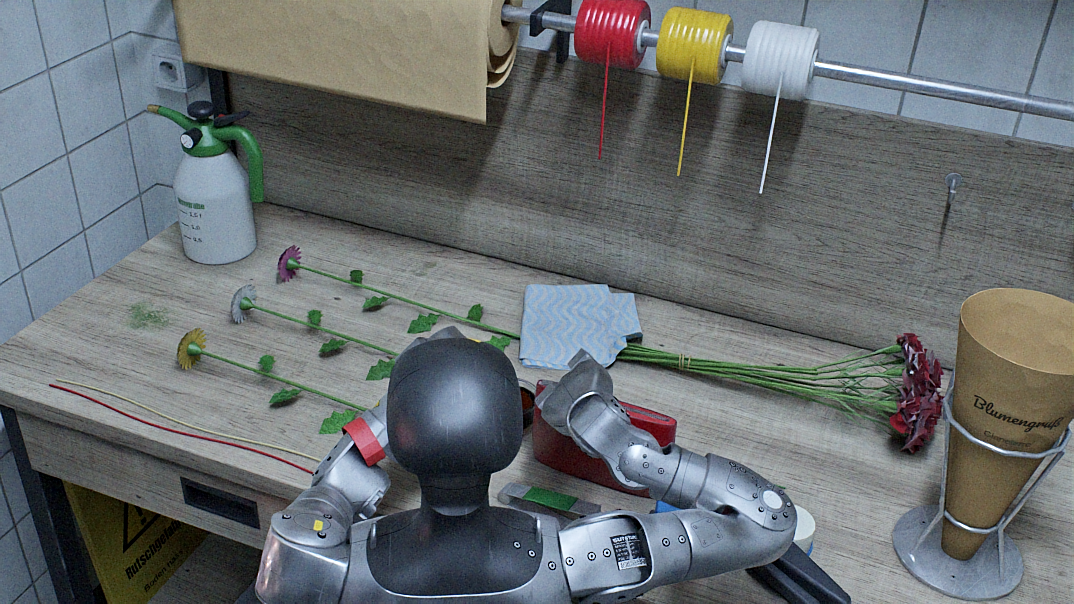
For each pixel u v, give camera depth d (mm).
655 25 1534
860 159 1471
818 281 1590
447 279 1732
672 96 1526
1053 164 1380
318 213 1883
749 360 1584
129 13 1875
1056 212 1410
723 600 1204
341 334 1555
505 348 1582
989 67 1396
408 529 939
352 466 1127
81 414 1419
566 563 953
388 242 1820
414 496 1319
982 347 1072
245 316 1614
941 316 1545
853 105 1487
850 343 1623
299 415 1436
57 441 1505
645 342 1611
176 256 1754
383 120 1731
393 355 1556
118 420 1411
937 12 1385
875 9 1412
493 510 971
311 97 1761
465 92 1454
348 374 1514
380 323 1621
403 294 1690
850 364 1468
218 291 1674
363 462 1138
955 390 1154
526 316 1628
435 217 1792
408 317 1638
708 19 1326
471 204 1751
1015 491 1173
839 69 1303
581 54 1388
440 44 1428
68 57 1771
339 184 1832
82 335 1563
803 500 1343
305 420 1428
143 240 2062
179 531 2220
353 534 961
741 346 1613
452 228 1791
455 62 1435
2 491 1866
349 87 1520
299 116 1790
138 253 1756
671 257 1662
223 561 2100
